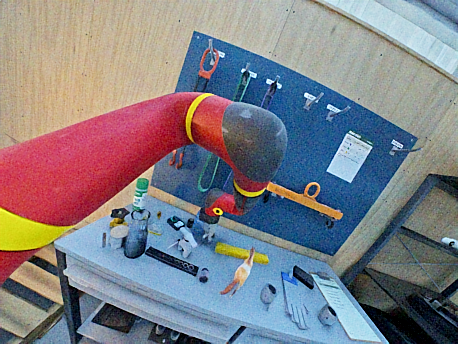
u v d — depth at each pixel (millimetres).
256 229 877
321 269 801
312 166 730
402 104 617
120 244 439
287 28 579
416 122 631
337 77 616
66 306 467
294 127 686
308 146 704
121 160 142
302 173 745
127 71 683
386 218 790
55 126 801
